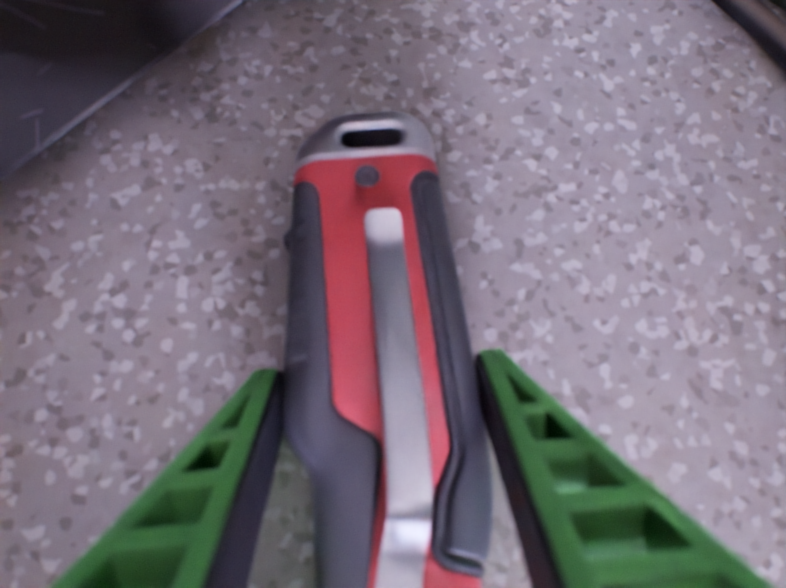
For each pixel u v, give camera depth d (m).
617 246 0.135
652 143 0.145
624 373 0.125
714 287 0.132
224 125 0.142
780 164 0.144
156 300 0.126
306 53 0.151
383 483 0.095
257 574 0.109
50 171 0.136
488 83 0.149
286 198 0.136
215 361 0.122
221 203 0.135
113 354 0.122
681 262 0.134
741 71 0.154
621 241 0.135
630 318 0.129
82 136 0.140
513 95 0.148
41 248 0.130
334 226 0.112
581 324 0.128
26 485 0.113
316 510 0.096
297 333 0.105
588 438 0.083
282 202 0.136
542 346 0.126
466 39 0.154
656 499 0.070
